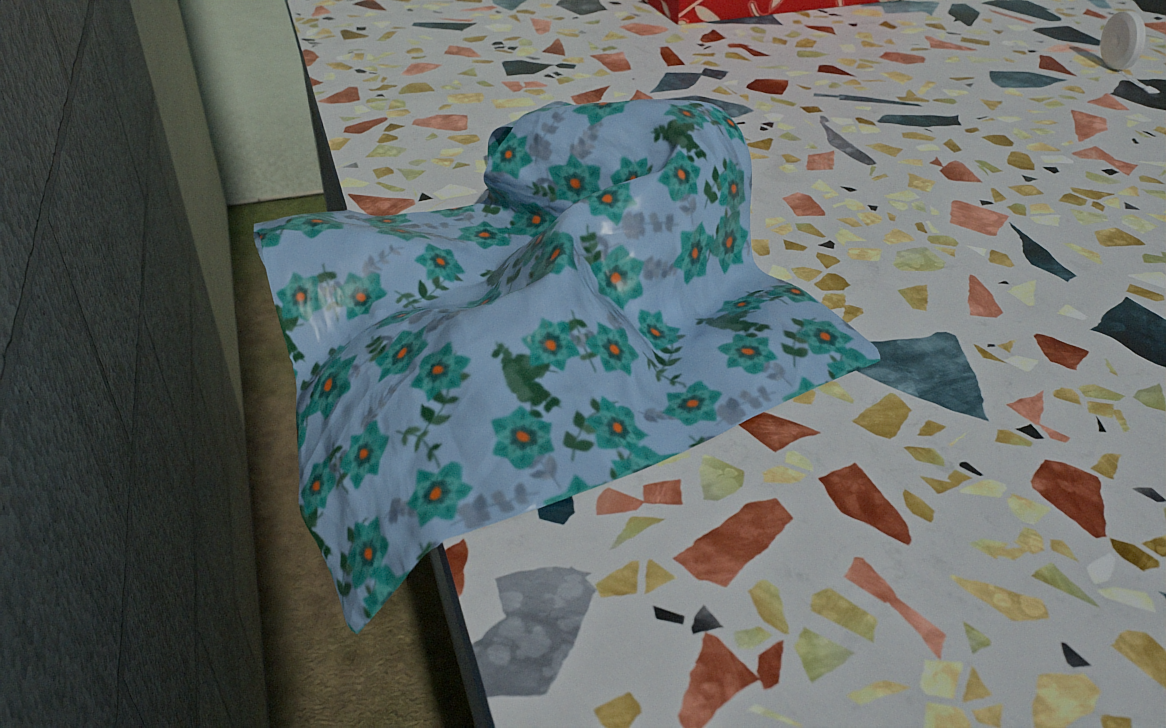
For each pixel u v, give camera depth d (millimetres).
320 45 953
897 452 494
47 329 546
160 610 700
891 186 735
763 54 961
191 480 956
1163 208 716
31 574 442
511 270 566
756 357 534
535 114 632
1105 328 588
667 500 463
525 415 477
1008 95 888
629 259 555
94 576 545
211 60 2072
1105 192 735
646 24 1027
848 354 549
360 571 469
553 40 980
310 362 583
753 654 394
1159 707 379
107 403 659
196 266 1370
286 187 2290
